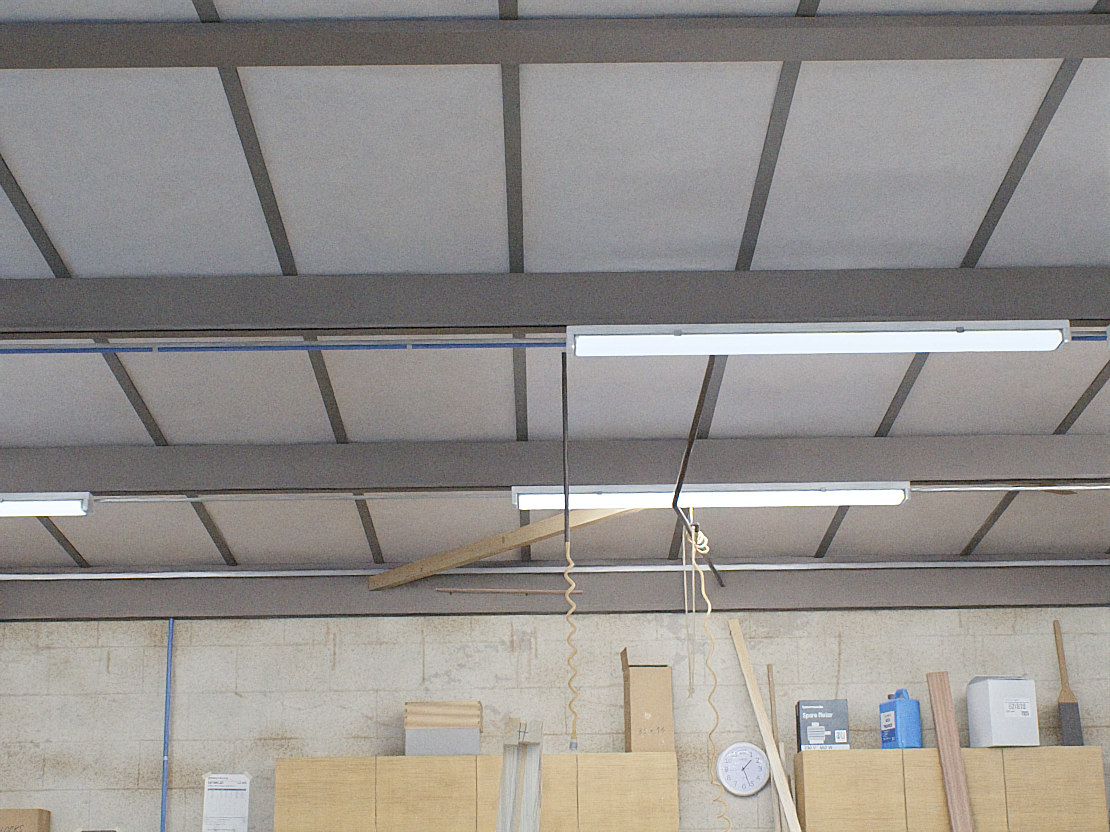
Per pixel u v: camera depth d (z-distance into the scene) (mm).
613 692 9069
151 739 8990
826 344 5840
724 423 7391
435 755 8700
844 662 9118
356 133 5118
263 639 9121
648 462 7491
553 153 5245
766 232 5751
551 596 9185
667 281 5967
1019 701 8714
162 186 5396
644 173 5368
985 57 4708
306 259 5882
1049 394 7141
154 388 6925
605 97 4955
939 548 9157
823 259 5945
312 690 9058
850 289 5965
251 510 8381
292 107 4978
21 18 4521
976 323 5861
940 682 8787
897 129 5146
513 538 8237
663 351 5877
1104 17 4554
